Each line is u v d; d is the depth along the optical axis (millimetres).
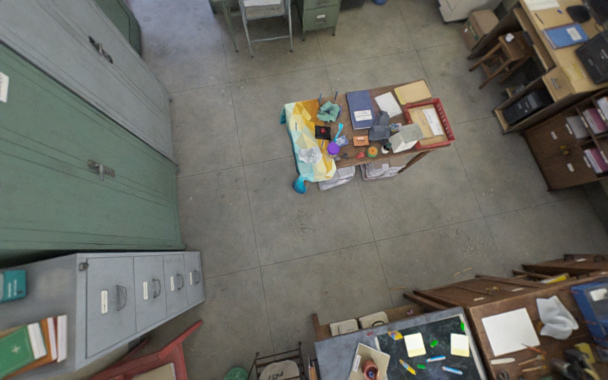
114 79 1719
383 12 3056
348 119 1821
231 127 2640
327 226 2376
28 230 962
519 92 2358
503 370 1379
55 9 1322
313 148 1750
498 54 2660
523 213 2419
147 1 3079
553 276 2036
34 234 981
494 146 2601
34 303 977
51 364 924
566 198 2460
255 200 2437
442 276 2264
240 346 2110
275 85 2777
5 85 986
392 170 2258
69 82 1315
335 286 2237
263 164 2534
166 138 2351
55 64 1247
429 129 1769
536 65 2687
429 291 2066
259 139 2606
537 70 2687
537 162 2541
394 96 1874
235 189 2465
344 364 1417
